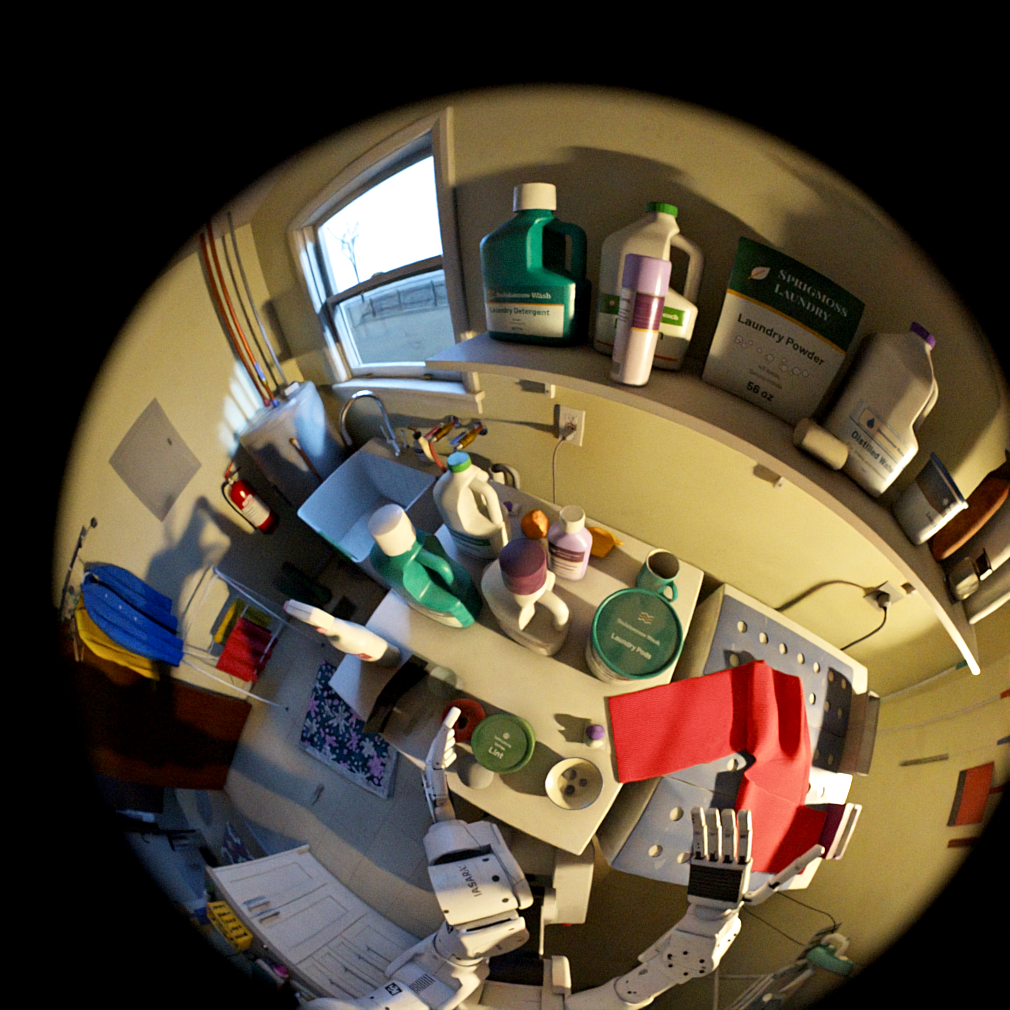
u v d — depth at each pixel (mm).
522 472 958
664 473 682
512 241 209
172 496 499
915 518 188
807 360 205
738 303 200
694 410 278
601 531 714
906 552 199
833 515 459
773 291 156
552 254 249
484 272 275
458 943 136
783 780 419
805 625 784
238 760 1011
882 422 158
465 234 292
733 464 547
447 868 183
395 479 1155
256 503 997
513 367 323
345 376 883
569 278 262
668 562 616
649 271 161
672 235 157
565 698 545
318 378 937
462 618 560
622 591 477
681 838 391
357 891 759
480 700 539
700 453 577
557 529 540
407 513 925
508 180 154
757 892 132
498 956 229
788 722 472
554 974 177
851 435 213
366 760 1209
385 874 878
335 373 847
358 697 524
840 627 673
